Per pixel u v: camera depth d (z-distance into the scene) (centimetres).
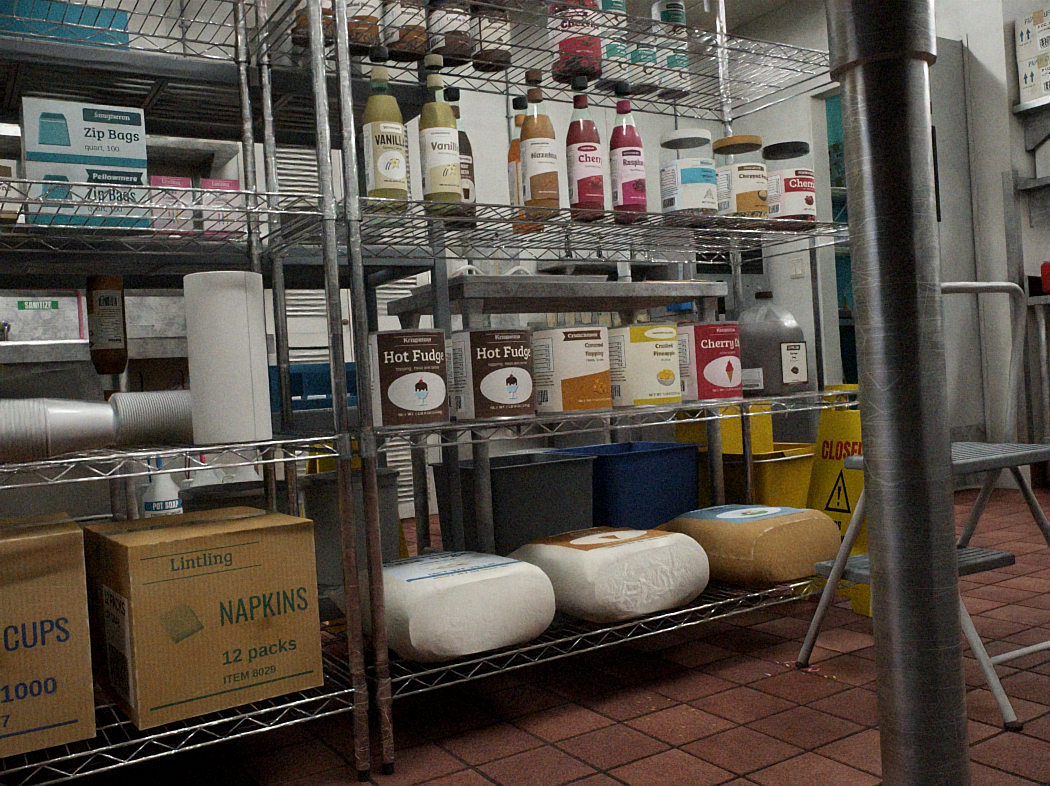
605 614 186.1
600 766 159.2
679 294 263.4
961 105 460.7
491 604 173.1
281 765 168.4
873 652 212.0
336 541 224.3
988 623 229.1
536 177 189.2
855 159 45.7
